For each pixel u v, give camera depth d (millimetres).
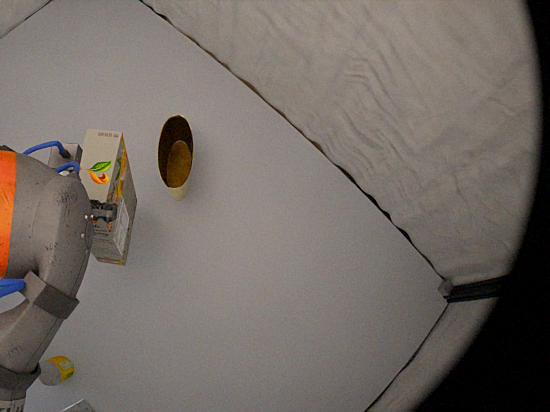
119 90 1189
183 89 1154
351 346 697
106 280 908
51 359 747
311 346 726
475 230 519
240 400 687
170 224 959
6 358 224
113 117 1144
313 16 687
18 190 290
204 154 1041
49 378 698
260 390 692
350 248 834
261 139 1034
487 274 510
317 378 674
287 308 794
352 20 594
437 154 569
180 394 723
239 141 1043
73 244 291
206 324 812
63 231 285
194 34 1218
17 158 321
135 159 1066
